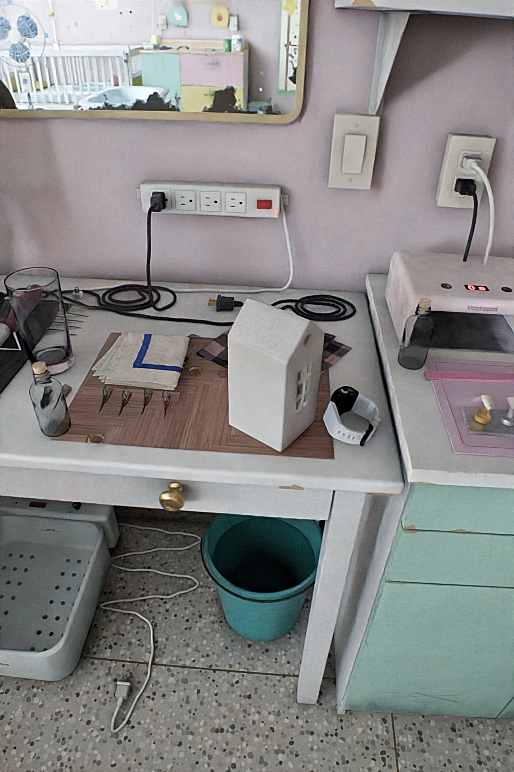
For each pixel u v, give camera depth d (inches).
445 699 37.99
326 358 31.77
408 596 29.56
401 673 35.64
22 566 51.99
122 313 35.55
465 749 40.36
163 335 31.88
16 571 51.49
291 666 45.71
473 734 41.27
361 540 37.08
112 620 48.66
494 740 40.88
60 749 39.63
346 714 42.52
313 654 37.47
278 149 33.91
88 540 53.49
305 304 37.60
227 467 24.44
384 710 39.81
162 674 44.80
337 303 37.58
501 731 41.43
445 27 29.02
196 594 51.18
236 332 23.39
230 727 41.51
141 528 57.26
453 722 42.04
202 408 27.77
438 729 41.60
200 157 34.53
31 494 28.35
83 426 26.35
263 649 46.90
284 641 47.56
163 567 53.53
